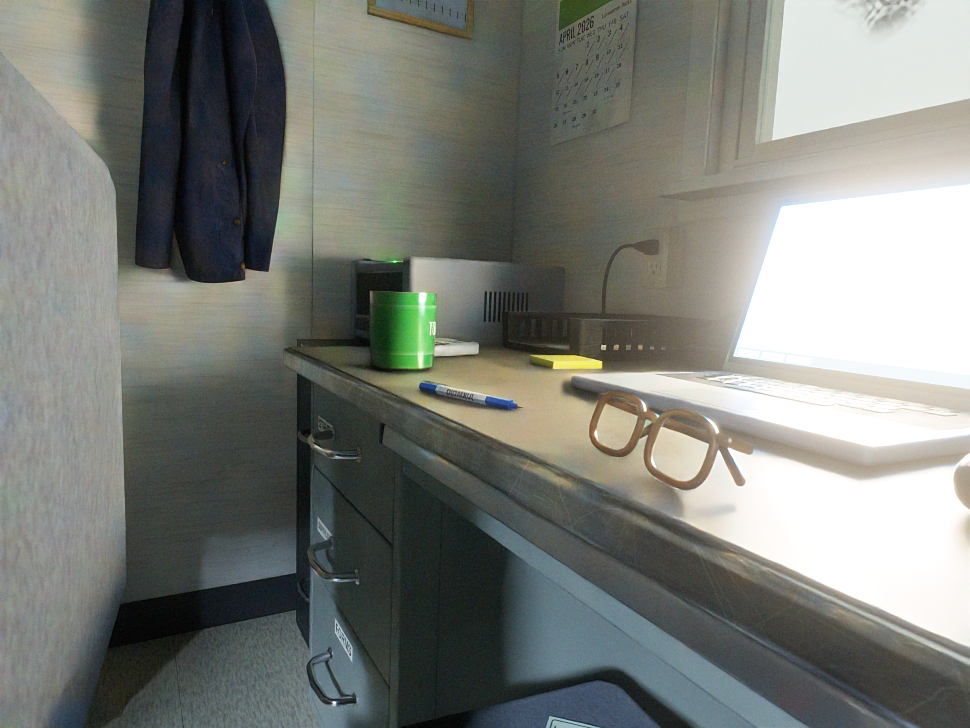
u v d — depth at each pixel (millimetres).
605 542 323
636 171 1374
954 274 576
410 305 759
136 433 1420
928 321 583
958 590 229
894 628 205
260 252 1429
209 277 1351
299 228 1536
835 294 673
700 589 269
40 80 1260
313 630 1045
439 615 727
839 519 300
